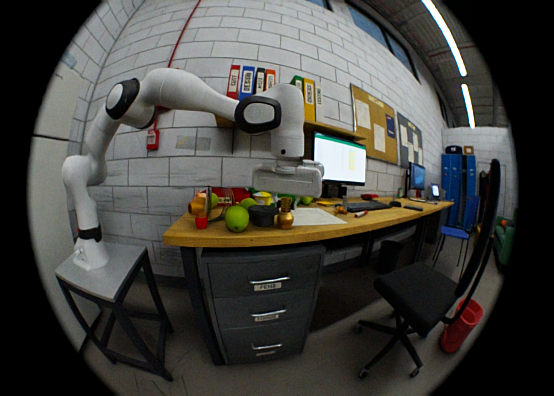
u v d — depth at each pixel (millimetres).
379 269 1274
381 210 744
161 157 926
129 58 657
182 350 476
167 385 210
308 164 402
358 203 820
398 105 1559
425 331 193
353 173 1070
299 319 526
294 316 516
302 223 510
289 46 1076
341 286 1175
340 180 1031
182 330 620
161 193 946
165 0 561
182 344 517
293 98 330
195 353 489
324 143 961
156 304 536
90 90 494
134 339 210
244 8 894
